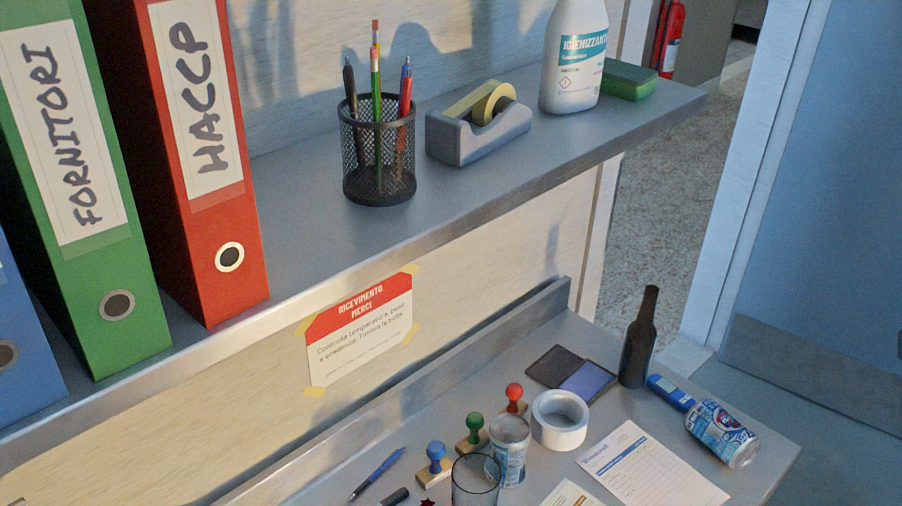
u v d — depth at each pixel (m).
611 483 1.148
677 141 4.351
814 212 2.215
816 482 2.242
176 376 0.555
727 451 1.156
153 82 0.451
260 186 0.771
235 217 0.545
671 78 4.290
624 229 3.482
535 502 1.116
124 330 0.516
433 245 0.721
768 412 2.490
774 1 2.074
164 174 0.499
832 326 2.351
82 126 0.432
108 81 0.504
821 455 2.334
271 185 0.774
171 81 0.460
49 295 0.526
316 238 0.689
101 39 0.482
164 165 0.492
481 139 0.826
